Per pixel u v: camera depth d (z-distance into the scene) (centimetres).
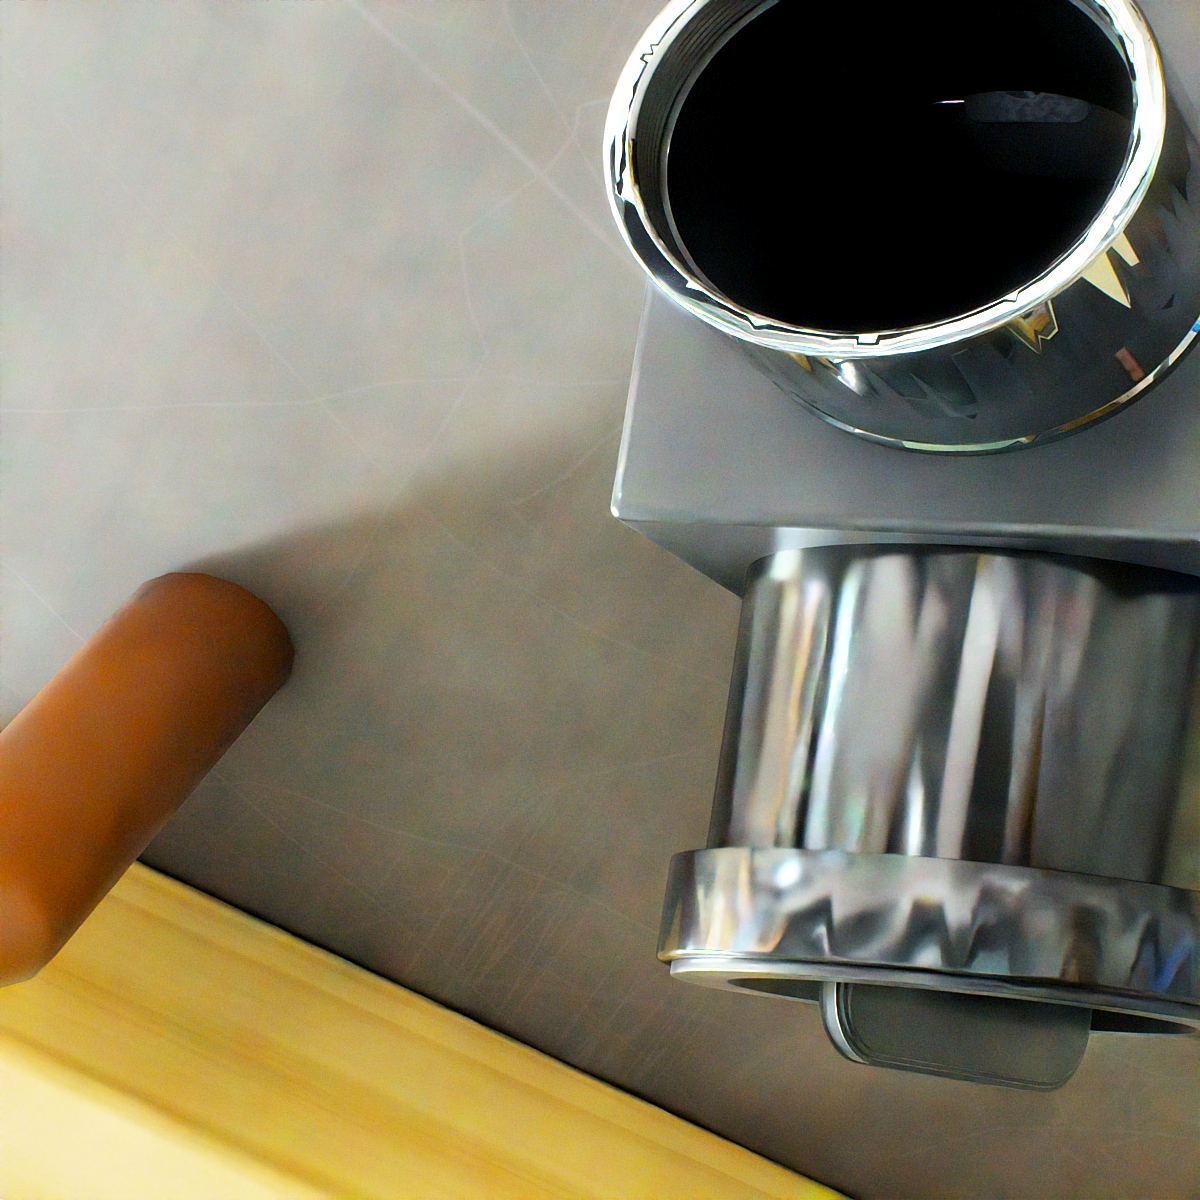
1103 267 18.8
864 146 23.0
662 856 28.7
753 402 21.7
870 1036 21.5
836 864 20.9
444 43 24.6
